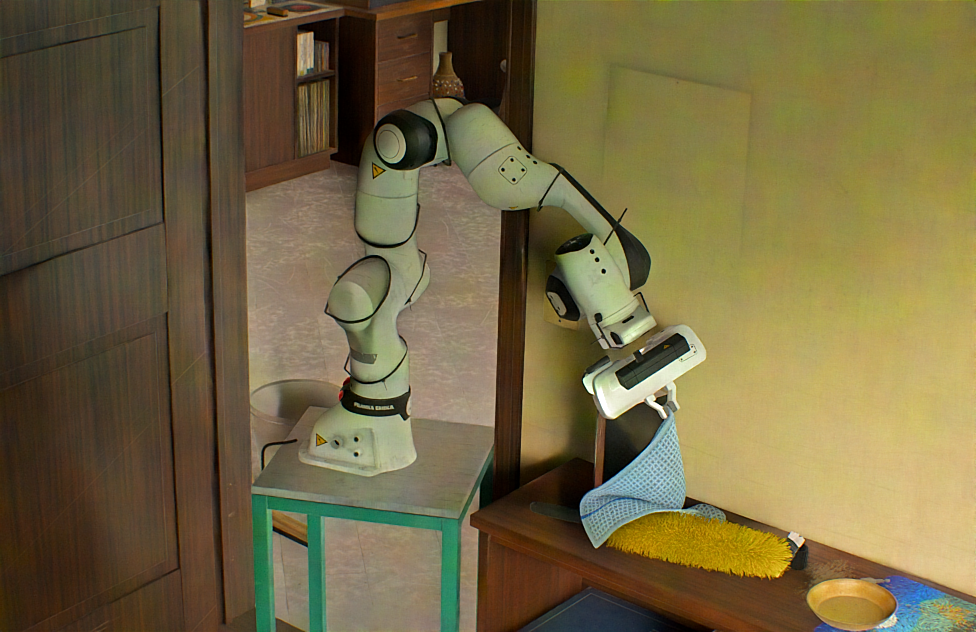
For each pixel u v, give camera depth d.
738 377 2.982
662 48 2.905
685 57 2.881
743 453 3.016
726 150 2.879
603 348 2.840
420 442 3.382
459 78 8.981
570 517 2.963
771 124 2.810
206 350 3.906
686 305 3.013
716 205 2.920
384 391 3.217
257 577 3.245
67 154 3.373
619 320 2.798
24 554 3.518
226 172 3.821
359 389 3.228
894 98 2.656
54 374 3.480
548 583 3.206
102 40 3.376
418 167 2.986
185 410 3.826
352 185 7.654
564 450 3.276
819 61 2.723
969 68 2.561
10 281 3.325
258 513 3.196
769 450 2.980
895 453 2.820
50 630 3.634
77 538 3.637
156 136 3.570
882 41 2.643
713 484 3.075
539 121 3.111
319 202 7.405
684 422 3.080
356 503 3.149
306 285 6.434
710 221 2.936
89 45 3.351
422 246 6.895
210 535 3.990
